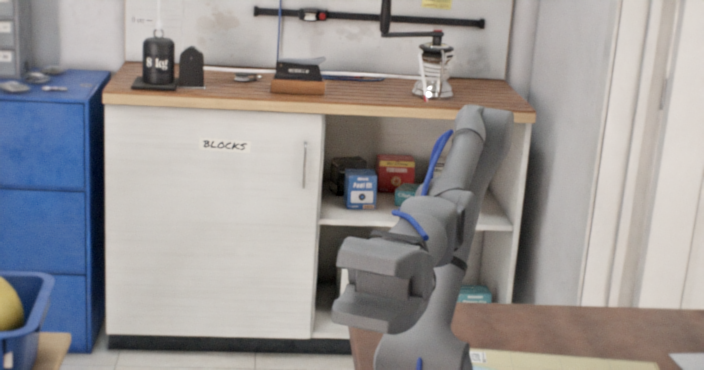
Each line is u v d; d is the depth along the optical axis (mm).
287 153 3275
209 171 3271
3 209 3269
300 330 3459
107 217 3288
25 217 3283
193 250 3345
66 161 3240
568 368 1560
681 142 2905
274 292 3411
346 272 3561
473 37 3678
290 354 3540
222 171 3275
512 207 3471
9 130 3197
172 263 3352
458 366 1282
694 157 2924
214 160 3262
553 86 3464
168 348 3504
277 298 3418
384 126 3752
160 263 3349
